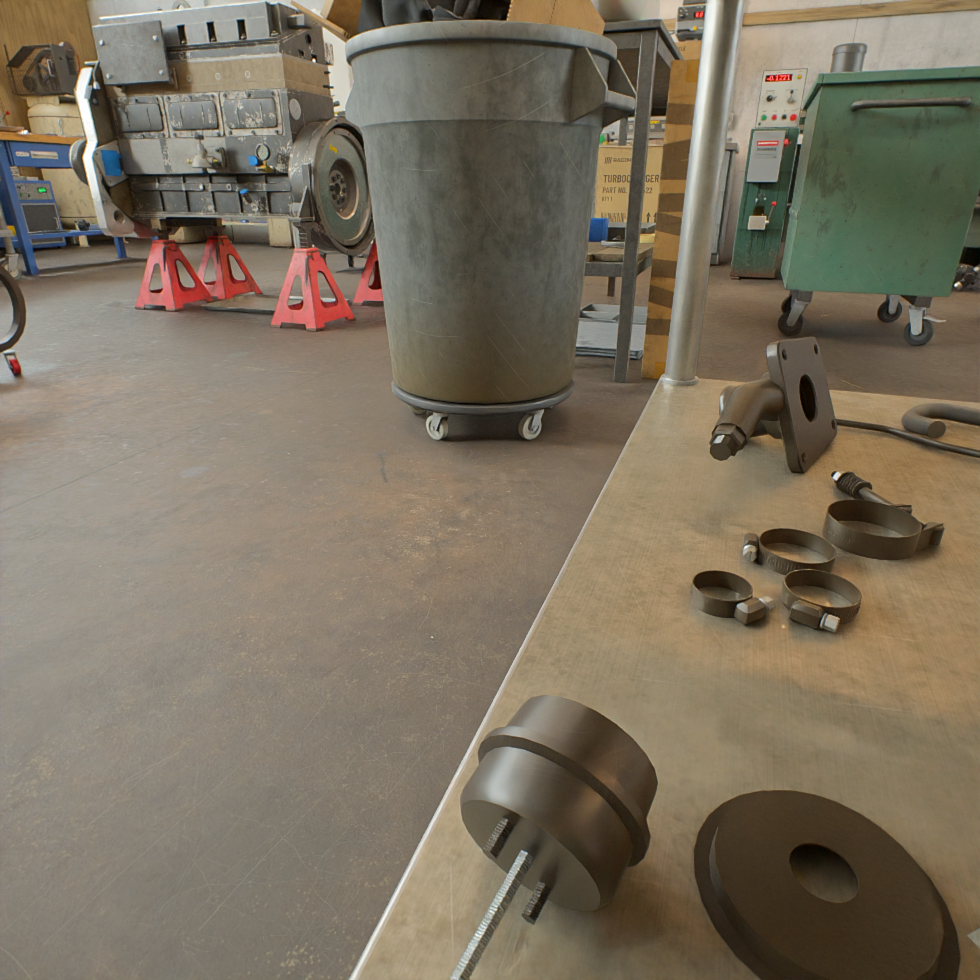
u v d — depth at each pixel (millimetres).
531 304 1391
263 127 2761
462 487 1323
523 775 223
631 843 226
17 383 2018
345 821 625
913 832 276
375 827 619
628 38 1685
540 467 1419
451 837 274
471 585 997
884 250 2399
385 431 1627
